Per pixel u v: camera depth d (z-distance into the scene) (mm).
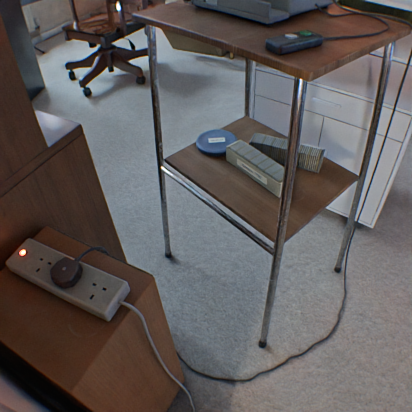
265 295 1272
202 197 972
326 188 953
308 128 1293
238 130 1166
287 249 1417
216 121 2111
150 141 1988
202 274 1348
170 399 982
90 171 841
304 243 1435
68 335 558
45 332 561
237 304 1251
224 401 1013
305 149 1003
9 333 558
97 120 2184
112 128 2106
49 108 2346
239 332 1175
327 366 1072
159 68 2710
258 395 1021
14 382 635
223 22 678
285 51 538
